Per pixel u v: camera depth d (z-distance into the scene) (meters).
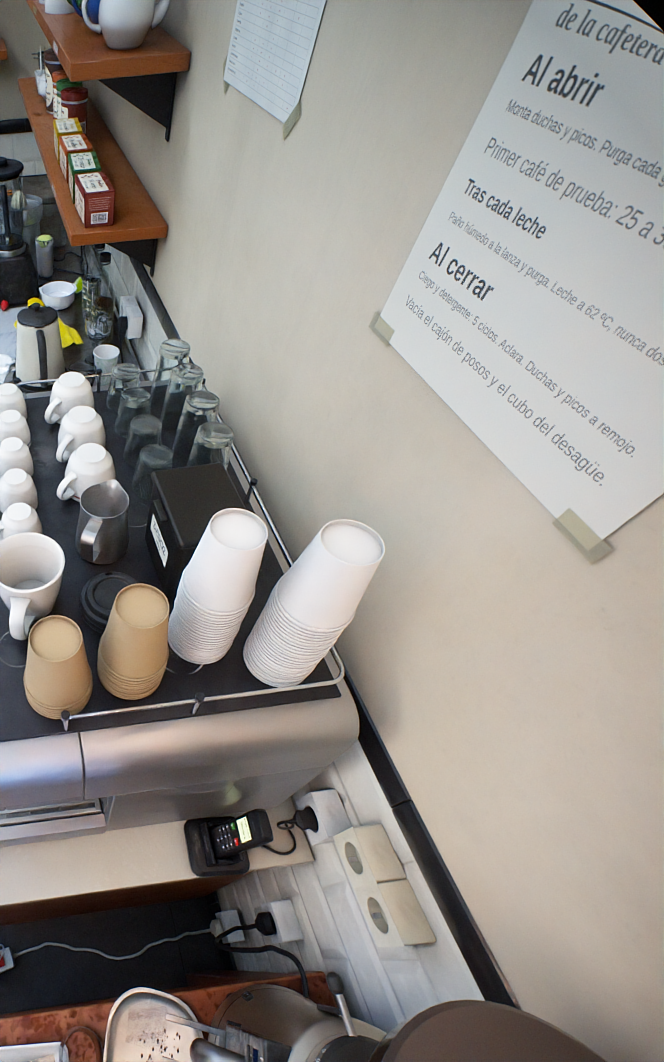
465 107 0.471
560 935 0.476
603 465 0.391
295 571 0.514
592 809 0.433
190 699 0.588
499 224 0.448
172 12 1.088
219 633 0.595
